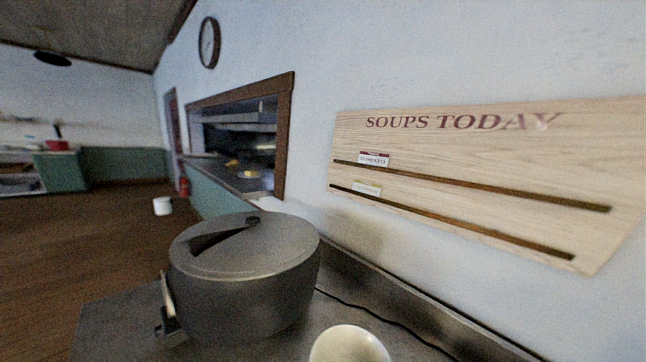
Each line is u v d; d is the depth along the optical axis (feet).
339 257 2.271
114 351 1.318
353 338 1.281
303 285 1.342
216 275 1.096
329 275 2.216
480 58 1.227
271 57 2.815
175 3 4.982
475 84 1.264
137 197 10.346
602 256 0.971
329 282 2.107
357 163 1.905
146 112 11.954
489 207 1.258
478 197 1.290
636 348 0.981
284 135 2.804
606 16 0.899
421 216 1.575
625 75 0.888
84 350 1.310
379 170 1.746
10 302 4.022
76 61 9.681
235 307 1.120
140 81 11.332
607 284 1.014
